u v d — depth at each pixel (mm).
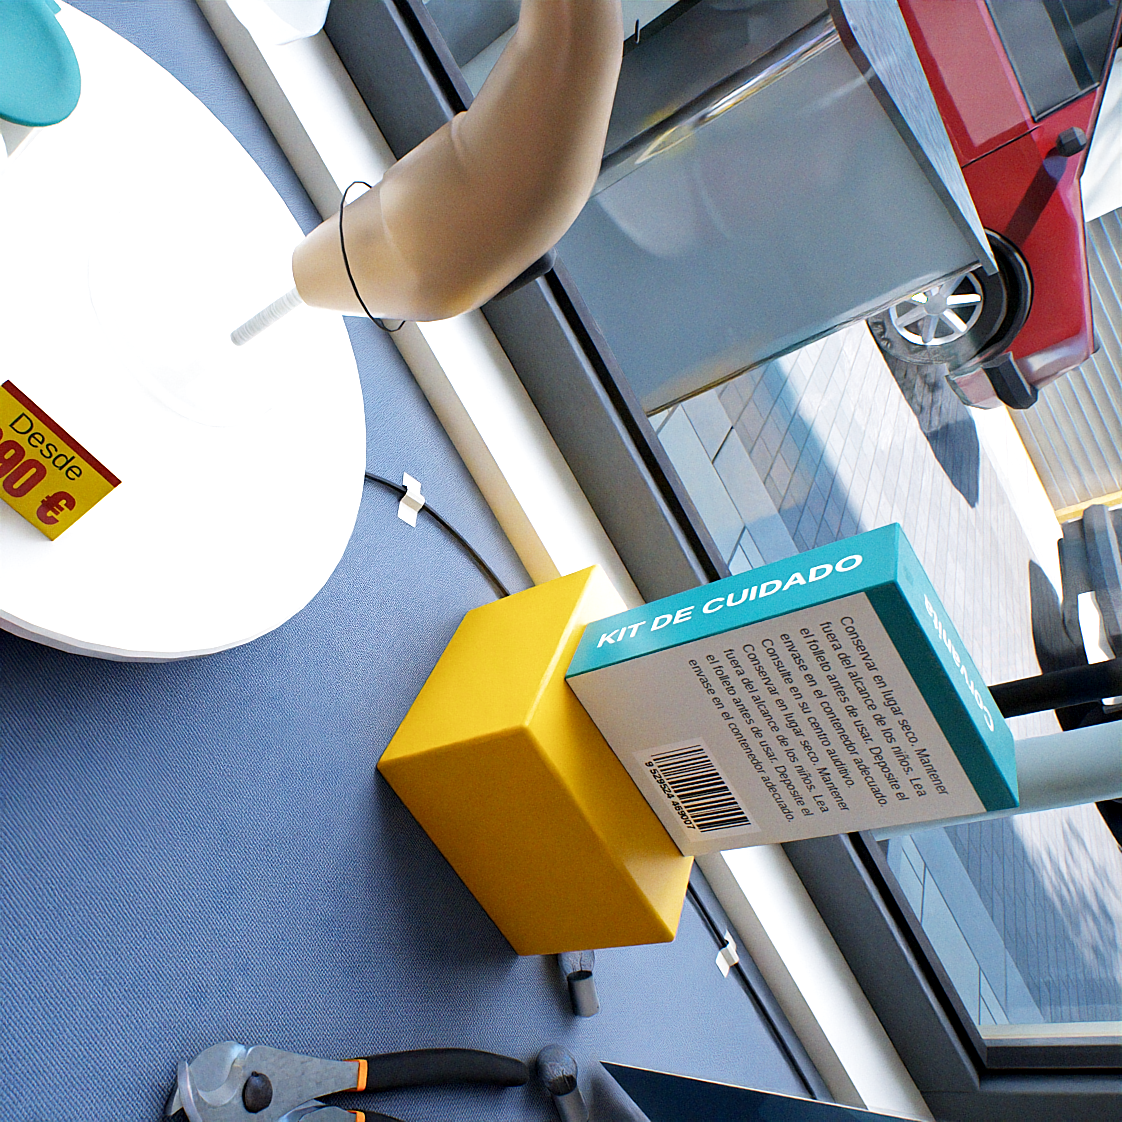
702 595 507
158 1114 395
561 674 523
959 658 459
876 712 457
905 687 445
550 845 521
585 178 362
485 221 366
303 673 530
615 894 520
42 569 372
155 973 413
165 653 402
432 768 527
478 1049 536
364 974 495
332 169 669
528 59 336
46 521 374
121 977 402
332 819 512
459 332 724
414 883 541
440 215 370
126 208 465
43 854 395
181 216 491
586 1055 601
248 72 661
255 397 489
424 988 522
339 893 500
